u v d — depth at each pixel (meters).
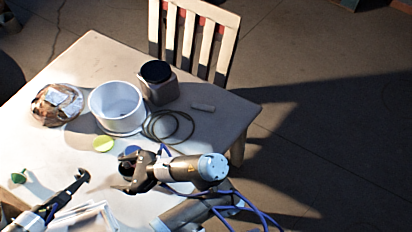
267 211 1.837
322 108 2.104
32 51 2.284
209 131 1.279
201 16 1.270
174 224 0.766
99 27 2.370
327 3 2.478
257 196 1.873
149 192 1.180
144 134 1.272
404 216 1.816
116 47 1.440
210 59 1.431
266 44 2.307
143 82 1.207
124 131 1.251
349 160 1.961
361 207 1.842
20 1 2.491
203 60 1.423
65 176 1.201
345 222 1.807
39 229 0.783
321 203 1.855
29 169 1.210
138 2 2.469
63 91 1.269
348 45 2.312
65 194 0.825
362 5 2.475
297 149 1.990
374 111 2.097
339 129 2.044
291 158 1.967
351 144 2.003
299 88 2.163
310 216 1.824
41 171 1.207
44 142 1.256
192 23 1.303
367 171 1.931
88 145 1.252
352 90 2.160
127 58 1.416
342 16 2.424
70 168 1.214
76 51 1.432
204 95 1.343
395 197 1.863
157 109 1.316
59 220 1.095
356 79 2.195
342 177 1.917
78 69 1.393
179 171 0.787
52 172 1.206
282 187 1.894
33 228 0.772
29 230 0.765
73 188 0.846
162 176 0.819
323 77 2.198
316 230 1.790
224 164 0.780
